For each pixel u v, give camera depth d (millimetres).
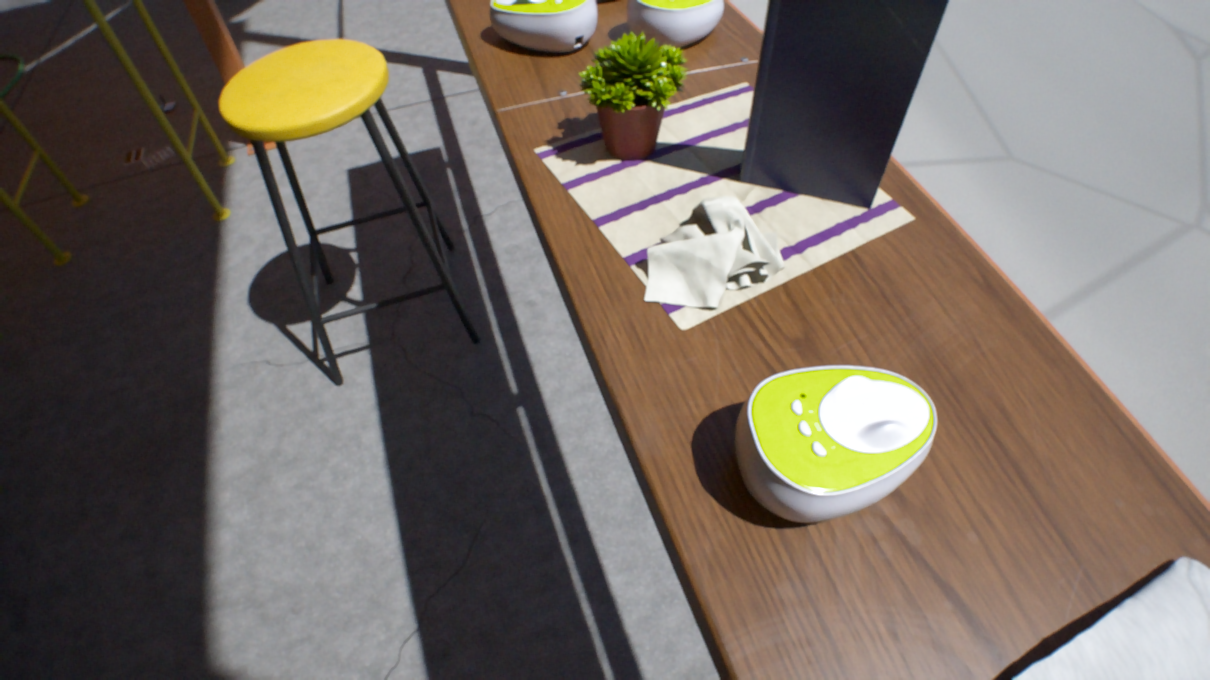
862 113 430
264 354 1565
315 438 1422
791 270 452
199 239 1828
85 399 1474
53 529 1266
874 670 293
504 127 558
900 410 331
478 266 1752
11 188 2002
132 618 1160
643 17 610
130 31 2716
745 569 324
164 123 1600
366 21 2682
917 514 342
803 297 438
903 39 379
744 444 323
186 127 2201
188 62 2506
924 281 449
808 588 318
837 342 414
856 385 334
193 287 1707
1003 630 302
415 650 1149
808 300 436
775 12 392
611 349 410
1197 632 284
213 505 1314
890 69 398
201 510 1306
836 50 399
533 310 1657
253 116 1013
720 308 430
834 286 444
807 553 329
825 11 381
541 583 1234
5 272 1749
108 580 1204
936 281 449
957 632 303
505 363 1555
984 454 364
